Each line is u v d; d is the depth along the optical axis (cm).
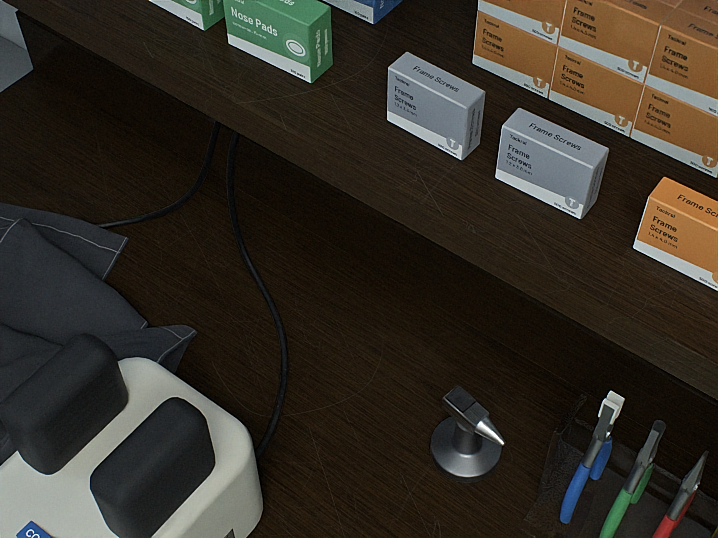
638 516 83.3
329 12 60.1
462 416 81.8
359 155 58.5
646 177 57.3
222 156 103.7
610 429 73.4
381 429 88.4
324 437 88.0
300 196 99.3
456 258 89.9
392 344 93.9
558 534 82.4
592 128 59.8
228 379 91.7
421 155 58.5
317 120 60.3
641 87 56.2
